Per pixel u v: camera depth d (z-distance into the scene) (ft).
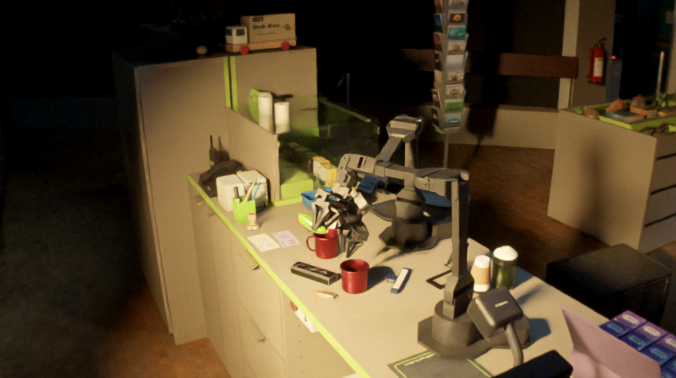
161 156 8.967
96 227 14.887
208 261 8.963
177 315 9.961
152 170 8.965
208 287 9.347
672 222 13.256
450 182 4.572
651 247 13.084
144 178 9.095
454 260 4.774
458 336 4.831
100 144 22.247
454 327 4.808
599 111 14.741
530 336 5.029
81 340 10.166
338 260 6.451
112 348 9.982
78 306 11.257
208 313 9.782
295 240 6.915
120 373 9.329
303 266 6.202
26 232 14.560
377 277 6.090
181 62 8.652
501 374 2.338
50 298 11.505
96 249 13.681
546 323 5.208
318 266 6.325
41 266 12.811
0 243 13.912
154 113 8.700
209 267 8.982
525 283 5.904
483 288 5.703
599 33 20.090
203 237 8.957
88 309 11.166
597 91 20.970
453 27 14.631
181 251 9.631
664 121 13.074
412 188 6.652
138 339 10.274
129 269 12.766
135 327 10.634
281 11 34.546
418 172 4.795
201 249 9.260
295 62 9.534
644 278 9.359
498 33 23.064
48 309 11.105
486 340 4.929
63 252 13.504
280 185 7.857
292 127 9.762
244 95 9.296
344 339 5.066
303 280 6.043
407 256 6.521
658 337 4.273
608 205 13.338
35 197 16.950
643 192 12.368
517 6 21.807
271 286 6.358
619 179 12.917
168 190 9.196
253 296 7.073
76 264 12.942
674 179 12.694
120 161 20.149
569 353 4.764
